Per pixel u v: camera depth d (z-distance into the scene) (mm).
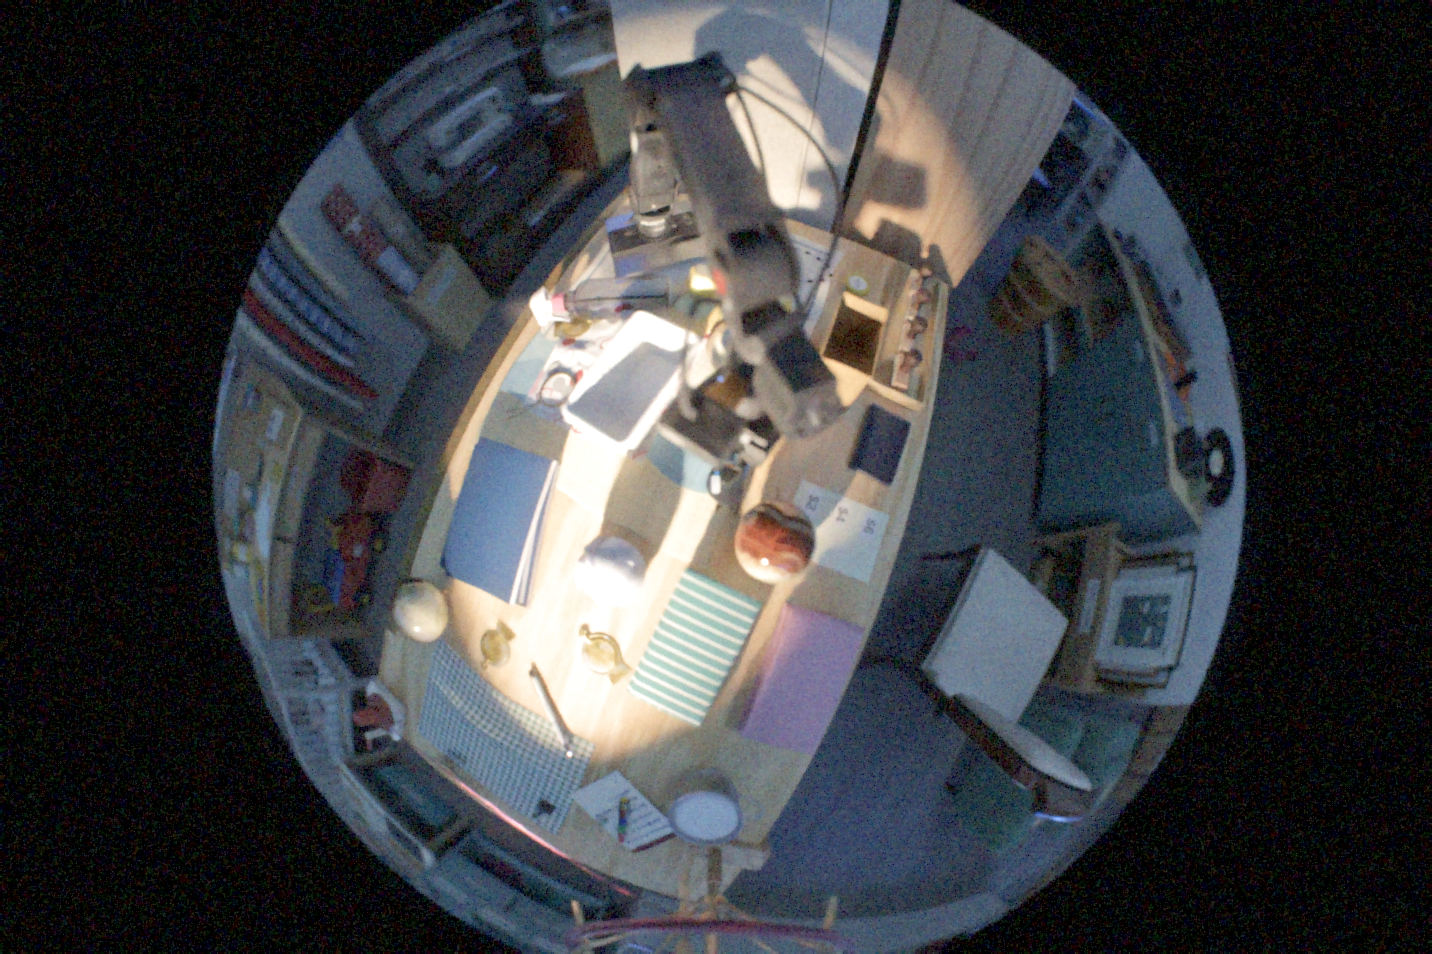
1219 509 407
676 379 474
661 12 253
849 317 502
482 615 465
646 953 495
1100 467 976
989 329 1658
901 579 1352
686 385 278
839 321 521
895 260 630
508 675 445
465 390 1538
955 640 864
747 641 468
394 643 441
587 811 385
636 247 597
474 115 880
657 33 306
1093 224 1009
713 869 311
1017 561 1360
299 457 697
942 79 256
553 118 1171
